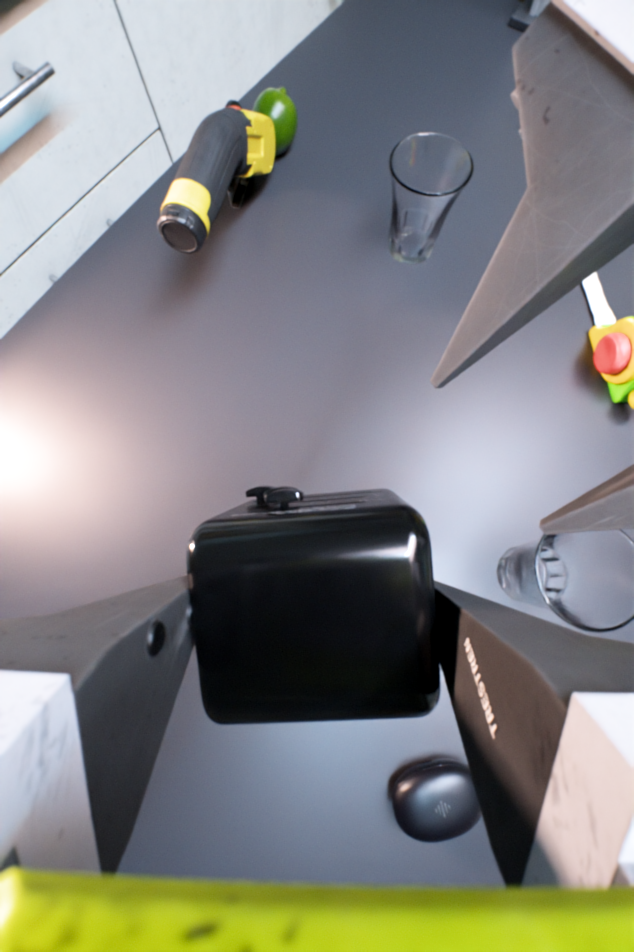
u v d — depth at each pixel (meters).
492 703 0.064
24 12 0.396
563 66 0.066
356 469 0.393
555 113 0.069
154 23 0.503
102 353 0.429
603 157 0.066
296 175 0.487
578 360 0.420
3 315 0.565
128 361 0.426
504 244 0.082
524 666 0.055
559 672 0.052
